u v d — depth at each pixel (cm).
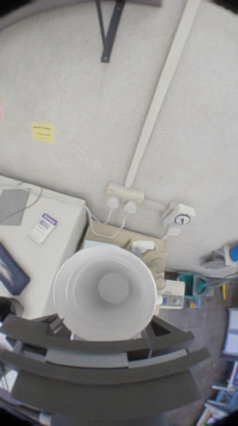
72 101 27.7
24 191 53.5
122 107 28.1
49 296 36.4
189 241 76.2
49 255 42.2
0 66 12.8
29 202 51.6
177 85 20.1
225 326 107.1
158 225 68.8
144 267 9.4
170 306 78.7
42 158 47.0
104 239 70.4
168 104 24.8
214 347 88.7
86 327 8.0
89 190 58.1
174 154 36.2
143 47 13.8
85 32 10.5
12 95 23.7
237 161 30.2
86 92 25.4
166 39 10.8
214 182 39.5
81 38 12.0
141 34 10.8
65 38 11.3
